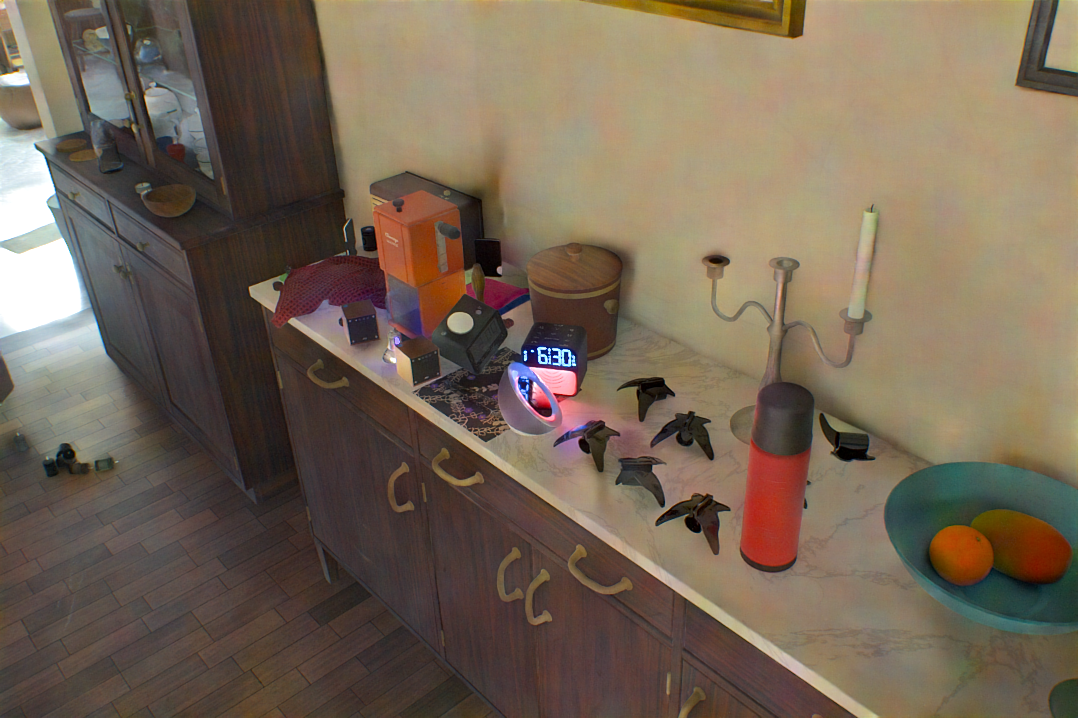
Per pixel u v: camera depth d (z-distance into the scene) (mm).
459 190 2205
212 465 2975
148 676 2278
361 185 2545
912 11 1254
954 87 1250
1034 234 1243
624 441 1550
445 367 1766
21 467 3006
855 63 1343
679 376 1709
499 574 1619
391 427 1830
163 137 2783
